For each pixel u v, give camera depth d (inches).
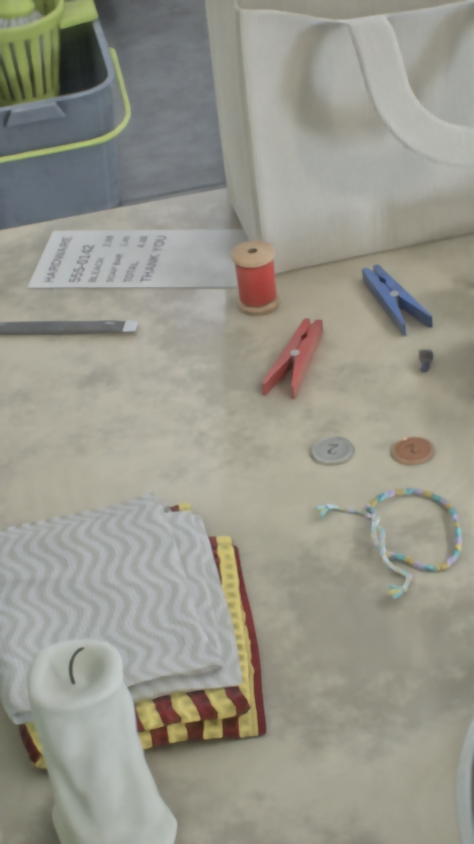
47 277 49.66
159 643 36.27
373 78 43.37
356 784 34.15
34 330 47.39
